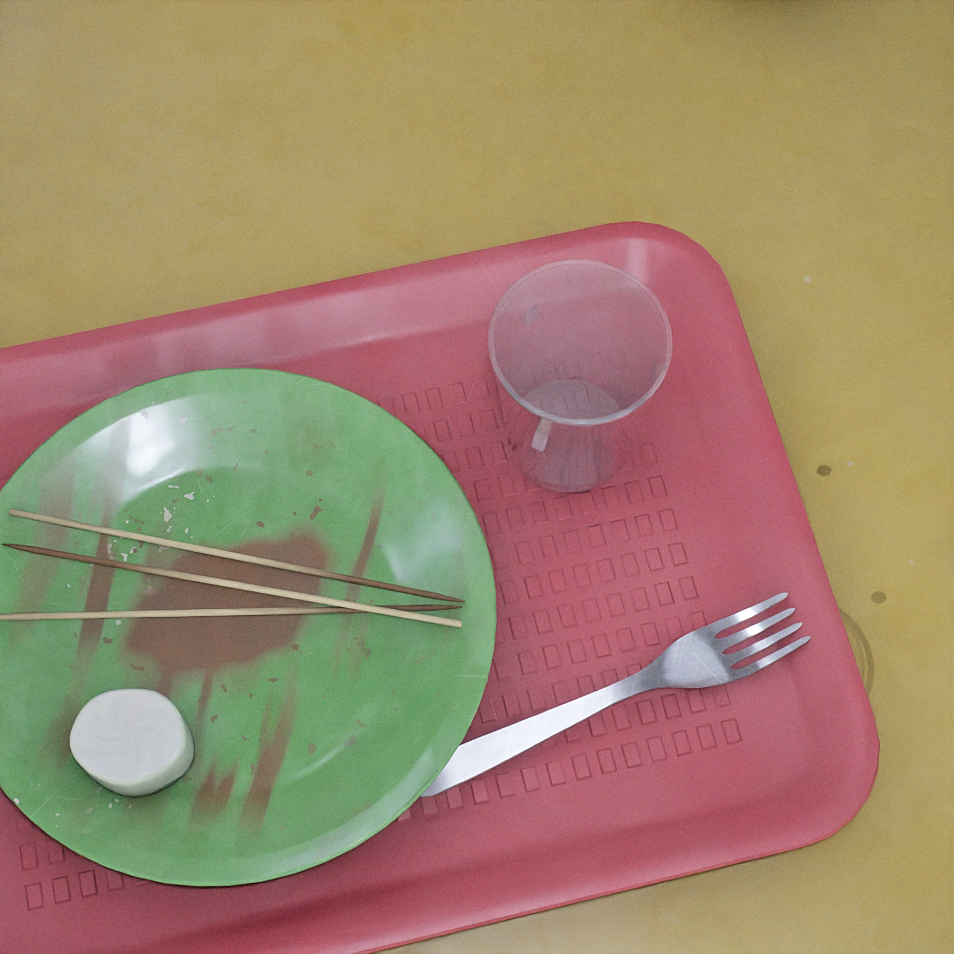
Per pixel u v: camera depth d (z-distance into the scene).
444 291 0.809
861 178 0.855
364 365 0.807
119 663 0.744
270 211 0.845
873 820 0.733
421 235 0.841
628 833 0.722
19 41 0.883
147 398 0.774
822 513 0.786
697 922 0.716
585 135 0.864
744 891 0.721
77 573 0.759
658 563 0.770
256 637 0.749
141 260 0.834
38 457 0.761
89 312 0.823
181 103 0.869
